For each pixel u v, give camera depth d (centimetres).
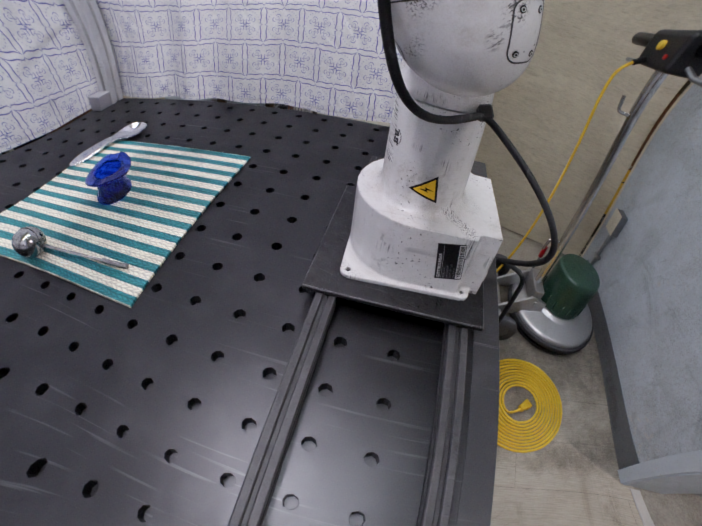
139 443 24.1
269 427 25.3
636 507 91.6
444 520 21.4
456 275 33.2
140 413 25.9
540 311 135.2
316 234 43.5
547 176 157.4
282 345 32.7
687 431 81.0
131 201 44.2
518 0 11.7
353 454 26.4
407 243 31.7
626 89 113.8
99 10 57.8
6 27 49.7
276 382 30.1
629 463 96.1
